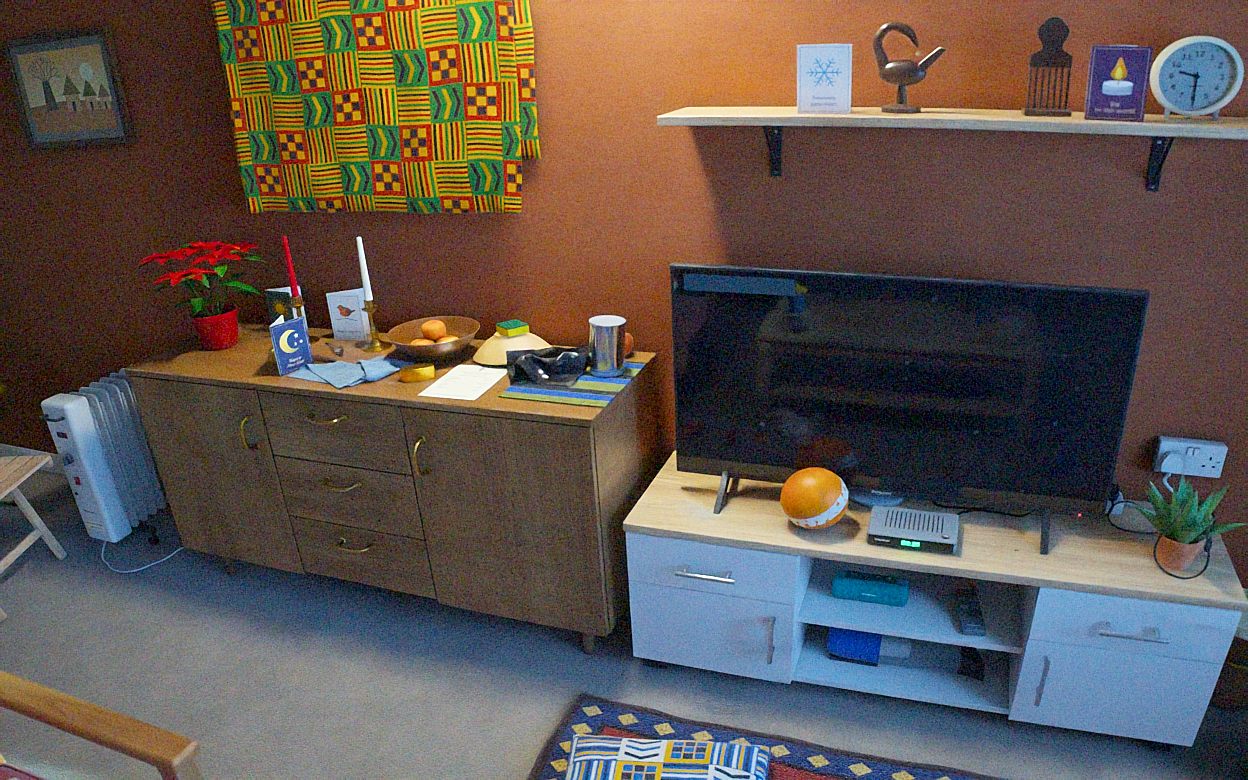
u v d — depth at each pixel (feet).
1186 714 5.898
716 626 6.980
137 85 8.328
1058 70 5.672
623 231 7.284
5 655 7.896
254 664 7.758
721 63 6.430
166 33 7.948
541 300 7.826
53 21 8.350
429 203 7.453
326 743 6.820
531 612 7.468
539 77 6.945
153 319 9.641
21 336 10.665
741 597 6.793
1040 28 5.281
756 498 7.091
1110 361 5.669
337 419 7.165
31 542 9.115
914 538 6.227
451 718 7.068
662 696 7.220
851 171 6.456
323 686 7.467
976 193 6.214
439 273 8.065
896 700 6.996
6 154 9.387
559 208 7.386
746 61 6.363
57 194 9.360
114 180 8.967
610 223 7.291
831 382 6.429
